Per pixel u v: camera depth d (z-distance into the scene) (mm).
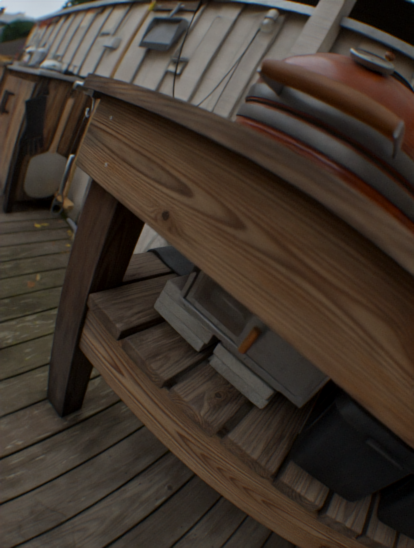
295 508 370
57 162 1565
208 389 478
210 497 753
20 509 440
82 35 1579
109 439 799
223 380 512
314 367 368
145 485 710
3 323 931
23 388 778
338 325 274
